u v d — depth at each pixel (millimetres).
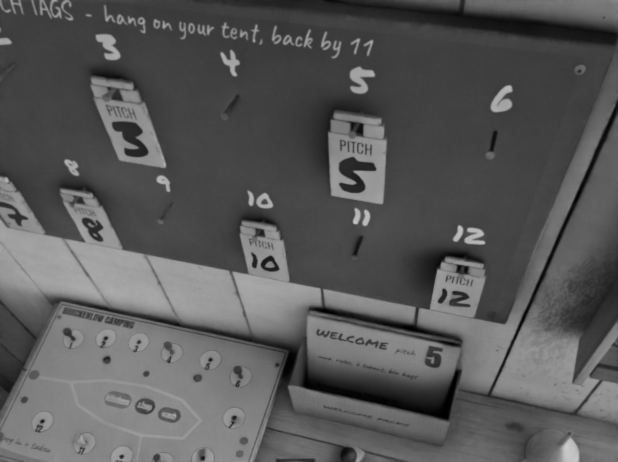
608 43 439
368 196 608
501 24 455
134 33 539
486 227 634
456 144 551
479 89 496
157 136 647
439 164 577
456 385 901
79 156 712
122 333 1072
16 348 1439
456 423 987
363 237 702
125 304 1073
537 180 562
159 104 605
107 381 1041
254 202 700
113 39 551
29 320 1263
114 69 581
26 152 732
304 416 1014
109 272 985
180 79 570
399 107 532
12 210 819
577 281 698
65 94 628
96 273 1000
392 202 639
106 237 813
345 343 913
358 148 560
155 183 718
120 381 1039
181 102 595
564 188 585
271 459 992
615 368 700
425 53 481
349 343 911
